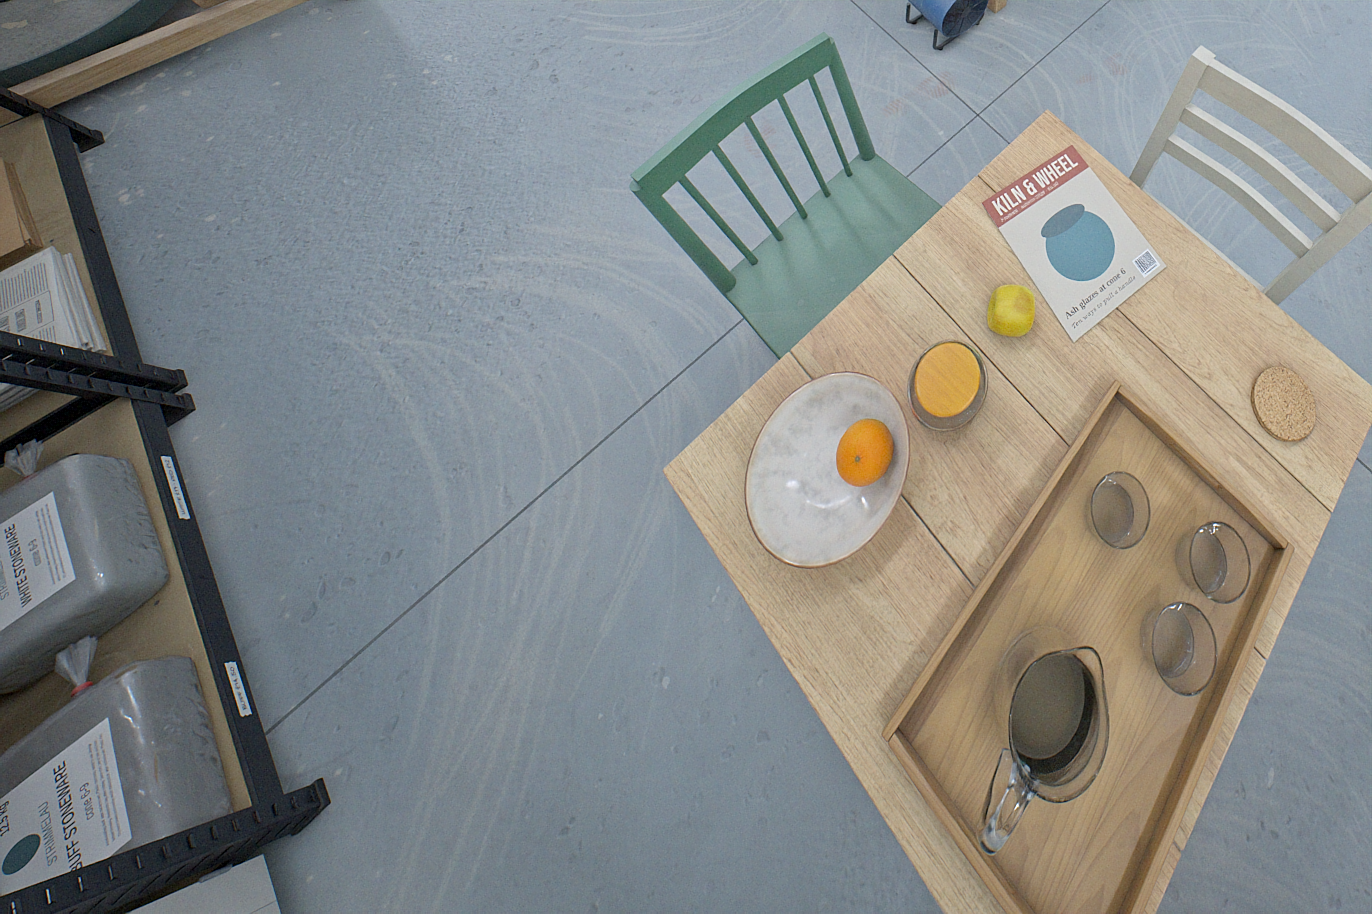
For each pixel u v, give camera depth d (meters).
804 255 1.360
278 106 1.872
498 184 1.810
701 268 1.214
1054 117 1.316
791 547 0.816
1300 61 2.440
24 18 1.778
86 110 1.801
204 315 1.541
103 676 1.103
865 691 0.784
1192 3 2.559
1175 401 1.020
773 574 0.839
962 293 1.083
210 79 1.897
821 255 1.364
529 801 1.154
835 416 0.938
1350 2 2.670
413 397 1.492
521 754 1.186
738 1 2.300
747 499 0.824
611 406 1.526
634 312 1.653
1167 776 0.765
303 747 1.161
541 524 1.383
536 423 1.489
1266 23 2.540
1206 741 0.762
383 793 1.140
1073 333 1.061
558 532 1.378
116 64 1.800
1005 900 0.662
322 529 1.338
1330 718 1.343
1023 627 0.830
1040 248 1.141
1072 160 1.256
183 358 1.485
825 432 0.930
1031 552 0.877
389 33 2.059
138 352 1.410
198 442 1.399
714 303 1.688
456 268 1.667
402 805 1.135
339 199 1.736
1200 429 1.000
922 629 0.824
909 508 0.898
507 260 1.693
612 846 1.134
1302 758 1.302
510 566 1.337
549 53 2.083
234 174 1.743
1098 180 1.236
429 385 1.509
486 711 1.213
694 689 1.262
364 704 1.200
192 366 1.478
